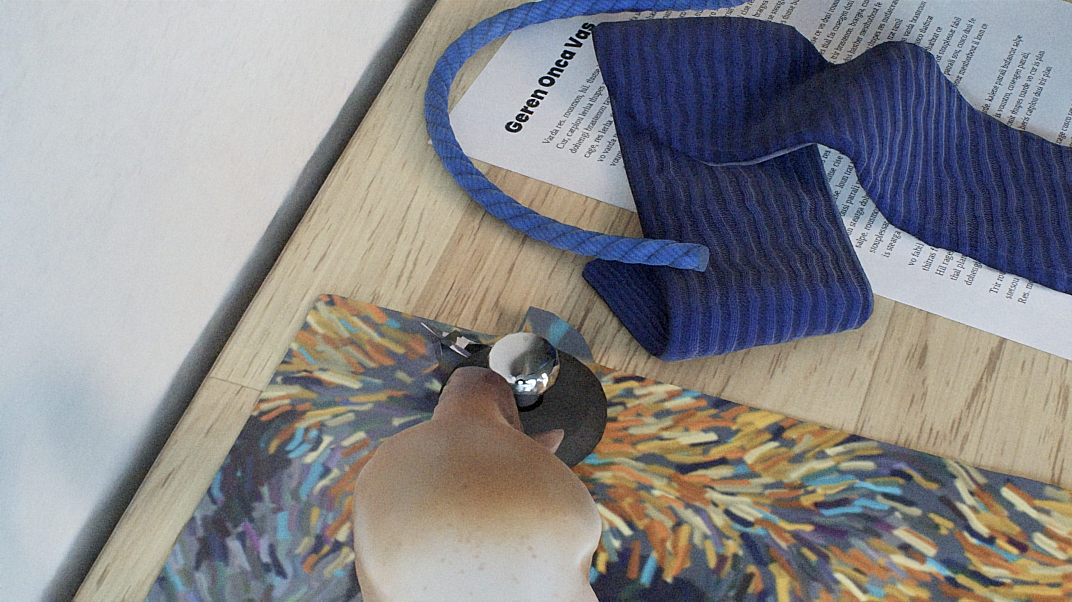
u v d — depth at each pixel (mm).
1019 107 701
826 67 700
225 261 637
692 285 619
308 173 688
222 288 641
